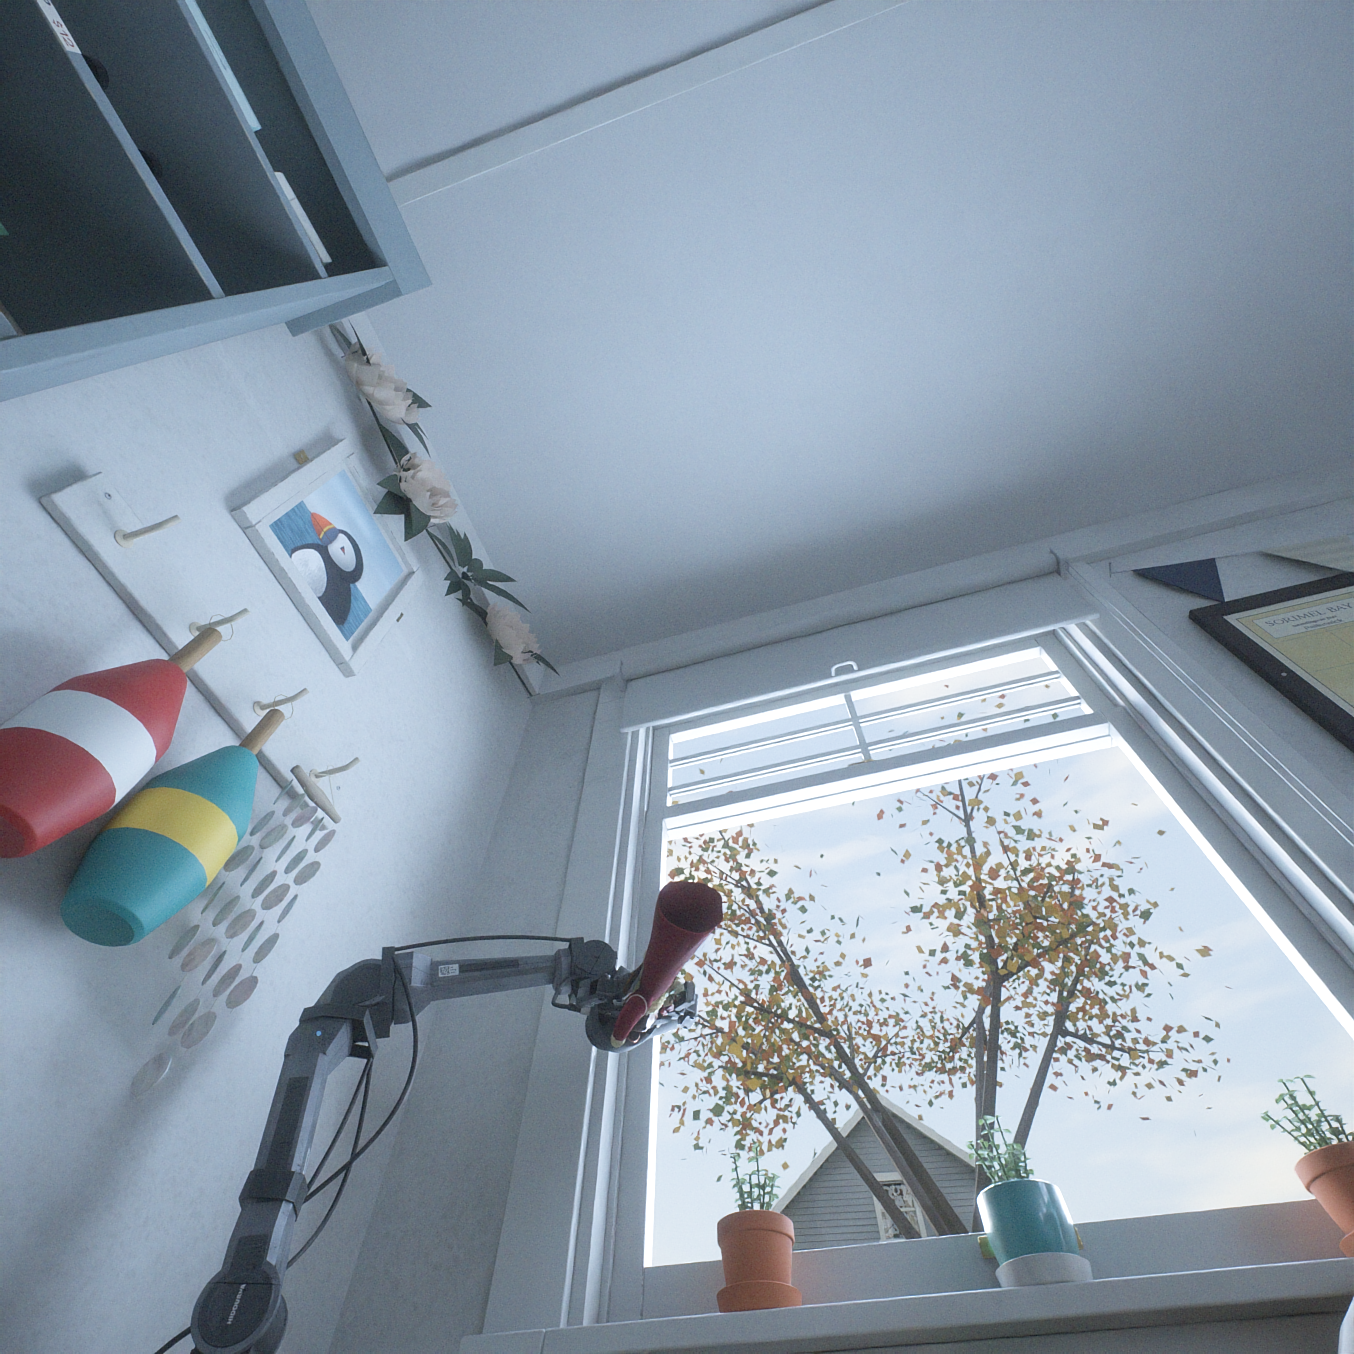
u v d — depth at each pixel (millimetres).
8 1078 589
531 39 1220
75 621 740
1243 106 1262
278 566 1036
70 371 653
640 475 1645
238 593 969
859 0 1181
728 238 1381
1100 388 1529
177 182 868
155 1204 675
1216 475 1633
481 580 1586
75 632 737
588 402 1555
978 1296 642
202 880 696
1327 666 1164
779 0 1190
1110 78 1242
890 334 1473
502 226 1373
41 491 740
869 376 1520
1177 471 1628
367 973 813
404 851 1184
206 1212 719
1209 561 1480
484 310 1455
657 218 1363
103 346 568
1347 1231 632
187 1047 696
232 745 818
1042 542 1706
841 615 1641
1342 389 1526
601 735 1627
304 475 1140
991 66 1234
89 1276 609
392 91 1261
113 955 694
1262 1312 603
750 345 1487
